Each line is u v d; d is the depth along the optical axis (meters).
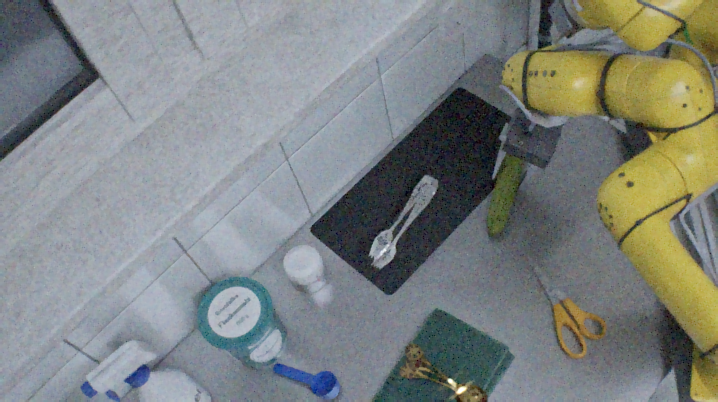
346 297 1.055
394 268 1.065
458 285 1.037
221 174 0.868
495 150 1.152
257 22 0.979
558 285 1.010
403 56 1.077
